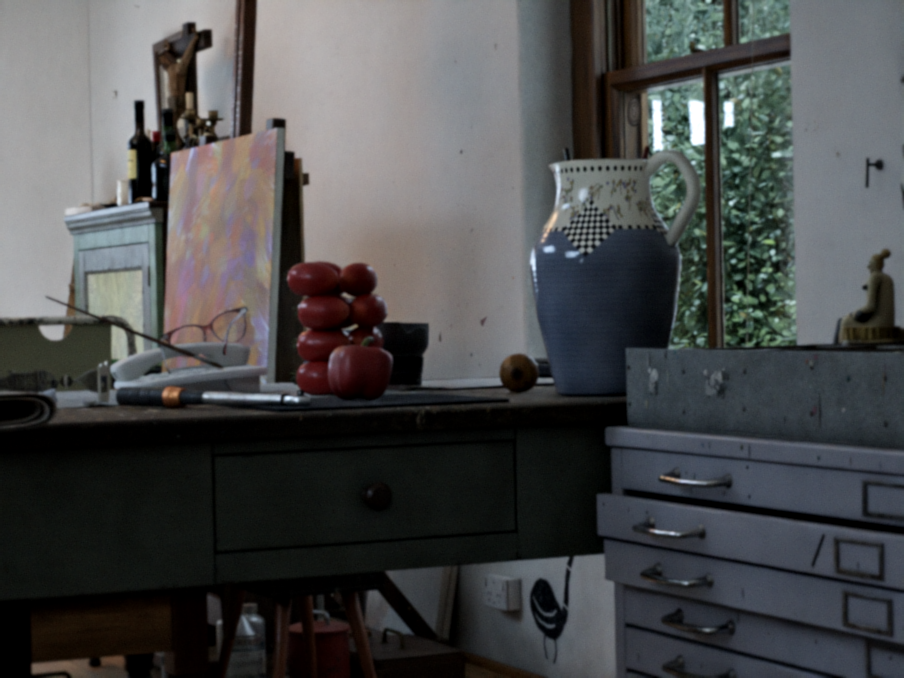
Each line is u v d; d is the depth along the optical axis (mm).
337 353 2817
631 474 2729
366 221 5936
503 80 5147
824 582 2302
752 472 2475
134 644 4379
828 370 2370
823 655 2356
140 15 7793
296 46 6386
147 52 7730
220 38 7007
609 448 2820
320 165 6236
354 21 5976
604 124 5022
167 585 2571
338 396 2824
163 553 2569
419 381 3213
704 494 2571
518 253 5098
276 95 6550
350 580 4421
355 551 2671
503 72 5146
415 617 5311
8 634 2766
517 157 5089
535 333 5083
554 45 5101
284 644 4398
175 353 3240
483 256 5272
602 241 2828
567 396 2899
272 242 5112
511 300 5138
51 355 4976
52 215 8358
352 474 2670
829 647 2346
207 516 2591
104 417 2608
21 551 2498
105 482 2539
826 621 2301
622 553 2698
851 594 2254
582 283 2832
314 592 4388
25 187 8313
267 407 2681
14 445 2473
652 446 2669
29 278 8321
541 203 5088
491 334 5243
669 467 2643
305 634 4755
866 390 2308
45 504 2509
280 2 6499
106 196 8253
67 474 2520
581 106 5070
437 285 5521
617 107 4989
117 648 4365
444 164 5465
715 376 2578
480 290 5293
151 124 7709
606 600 4757
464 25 5336
